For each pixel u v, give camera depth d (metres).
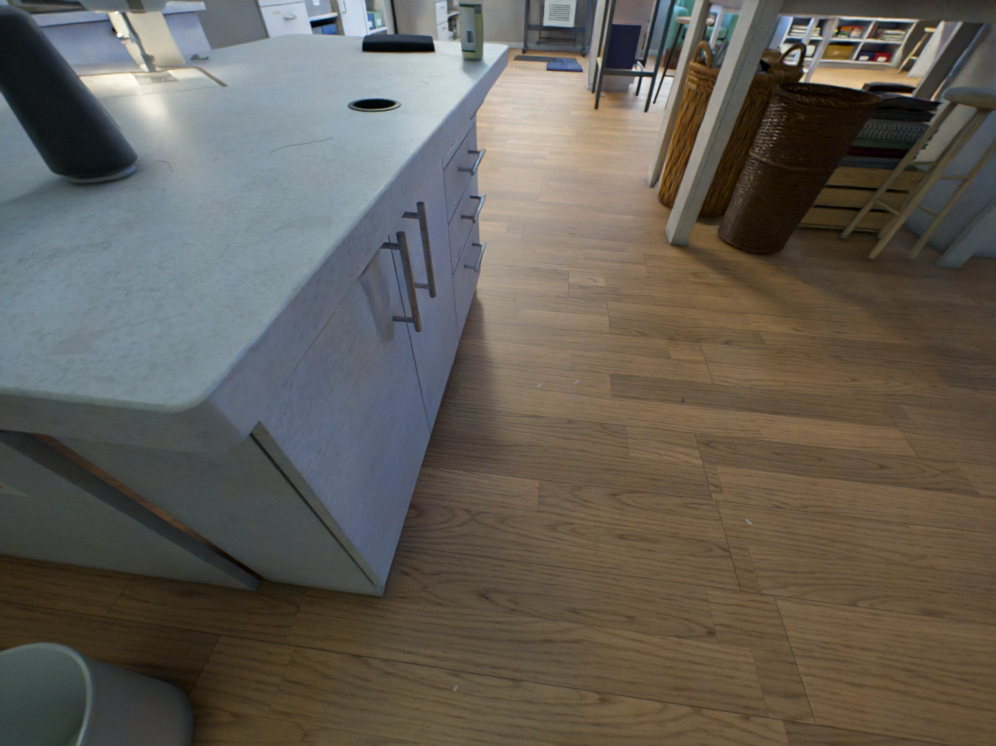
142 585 0.756
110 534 0.567
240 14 2.145
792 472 0.973
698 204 1.643
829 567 0.817
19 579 0.757
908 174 1.716
